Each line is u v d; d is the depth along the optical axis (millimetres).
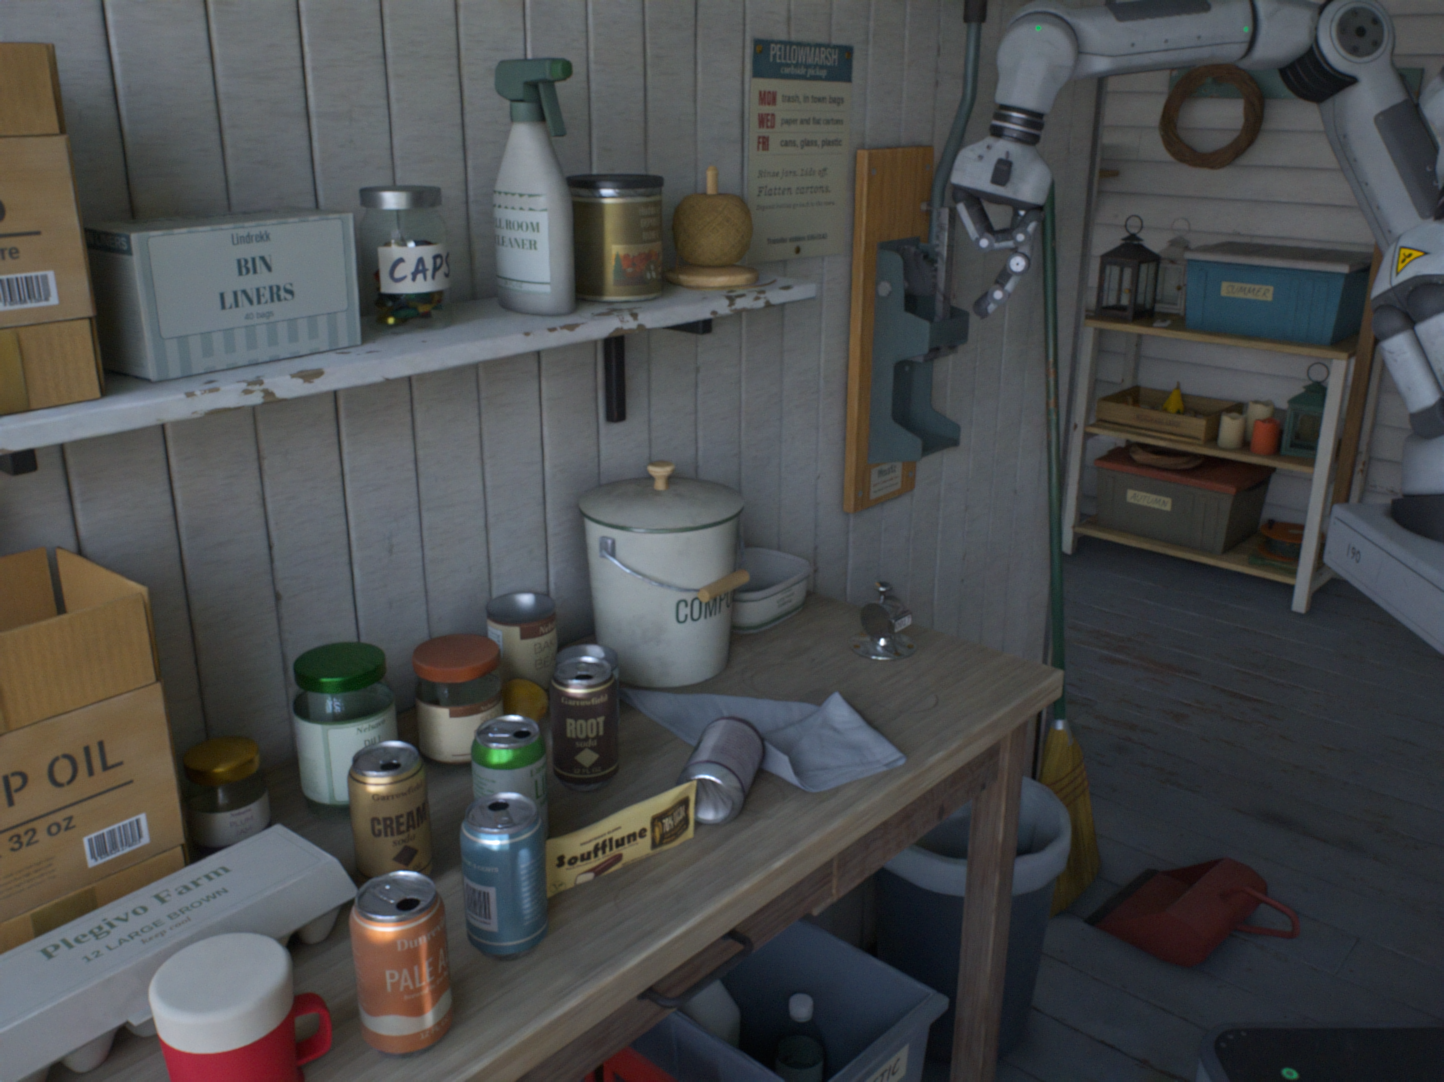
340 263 1108
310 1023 963
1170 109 4169
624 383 1559
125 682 985
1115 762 3066
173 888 1000
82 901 996
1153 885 2587
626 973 1027
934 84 1941
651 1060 1682
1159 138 4298
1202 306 3946
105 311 1014
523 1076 1022
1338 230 3998
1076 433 4278
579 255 1366
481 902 1008
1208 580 4182
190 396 974
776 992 1842
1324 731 3215
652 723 1412
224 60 1129
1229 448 4001
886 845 1390
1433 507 1467
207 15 1113
